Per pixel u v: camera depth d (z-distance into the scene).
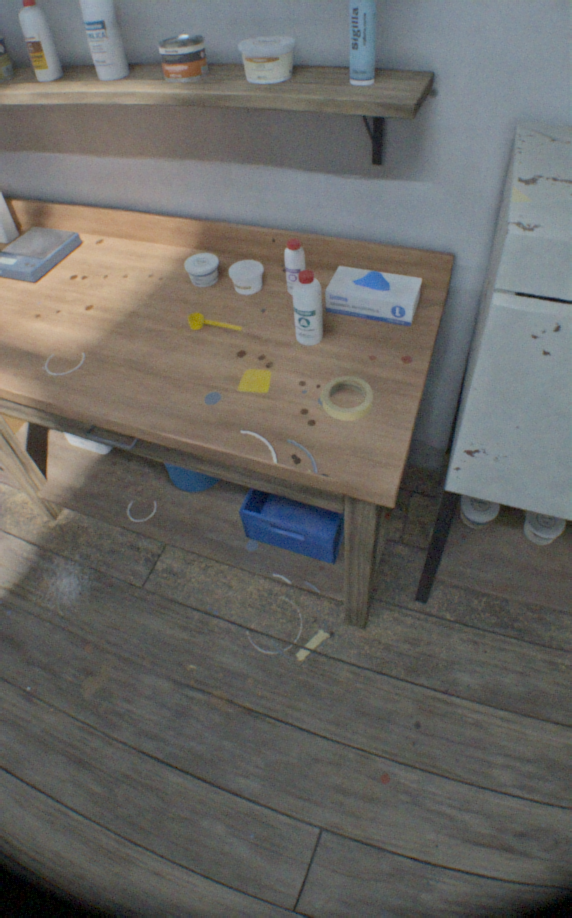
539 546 1.529
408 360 1.197
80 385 1.183
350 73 0.998
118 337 1.304
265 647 1.559
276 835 1.195
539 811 1.192
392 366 1.185
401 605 1.637
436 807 1.225
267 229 1.472
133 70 1.203
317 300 1.163
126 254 1.601
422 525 1.840
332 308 1.328
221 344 1.267
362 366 1.189
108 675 1.503
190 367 1.211
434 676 1.474
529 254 0.729
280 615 1.631
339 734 1.373
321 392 1.102
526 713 1.379
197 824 1.215
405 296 1.265
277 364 1.206
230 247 1.549
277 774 1.304
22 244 1.583
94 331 1.327
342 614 1.625
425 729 1.370
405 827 1.196
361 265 1.437
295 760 1.328
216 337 1.287
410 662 1.508
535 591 1.430
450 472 1.071
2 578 1.737
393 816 1.217
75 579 1.734
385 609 1.630
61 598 1.685
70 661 1.533
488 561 1.506
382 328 1.285
